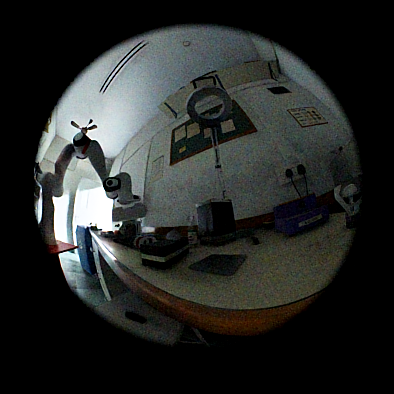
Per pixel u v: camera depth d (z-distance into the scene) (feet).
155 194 3.130
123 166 5.929
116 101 3.684
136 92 3.701
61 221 2.797
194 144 2.776
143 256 0.467
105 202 7.262
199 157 2.606
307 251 0.234
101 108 3.548
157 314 0.413
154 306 0.173
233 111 2.411
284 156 1.520
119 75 2.163
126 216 1.470
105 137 5.965
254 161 1.874
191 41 1.335
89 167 6.362
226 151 2.257
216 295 0.198
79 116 2.876
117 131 5.942
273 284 0.166
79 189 4.957
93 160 1.262
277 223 0.856
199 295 0.207
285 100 1.630
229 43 1.329
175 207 2.577
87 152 1.209
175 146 3.198
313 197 0.576
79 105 2.149
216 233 0.942
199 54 2.176
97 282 1.699
